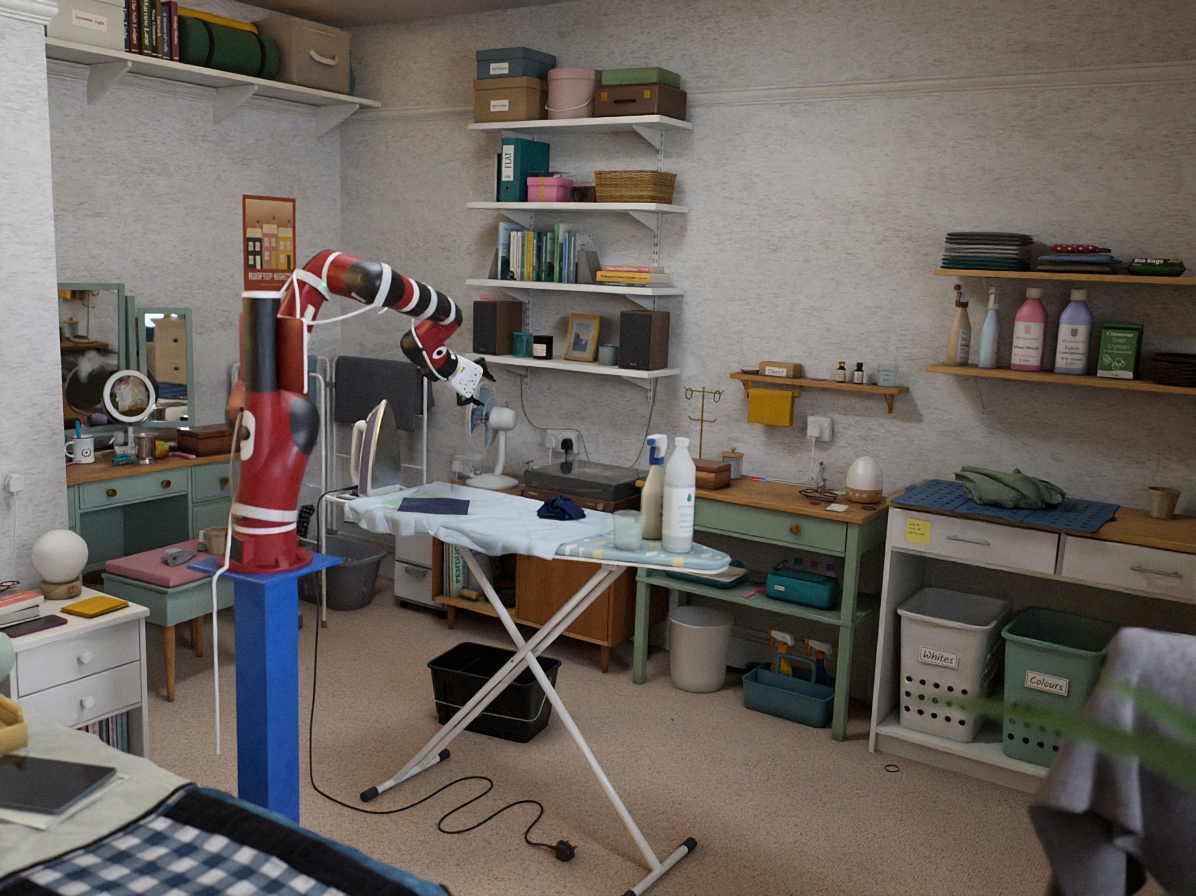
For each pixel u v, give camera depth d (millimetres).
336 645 4406
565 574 4200
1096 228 3436
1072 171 3454
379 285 2628
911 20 3669
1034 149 3507
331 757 3437
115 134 4243
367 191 5128
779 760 3532
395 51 4928
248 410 2407
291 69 4571
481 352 4576
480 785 3292
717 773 3426
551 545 2671
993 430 3685
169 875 1762
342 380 5127
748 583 4011
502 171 4368
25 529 3154
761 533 3753
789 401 3970
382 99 5006
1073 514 3308
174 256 4524
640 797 3255
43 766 2102
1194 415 3350
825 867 2915
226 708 3772
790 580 3778
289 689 2549
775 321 4072
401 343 3048
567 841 2917
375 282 2623
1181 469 3388
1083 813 1573
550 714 3720
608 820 3115
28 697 2795
